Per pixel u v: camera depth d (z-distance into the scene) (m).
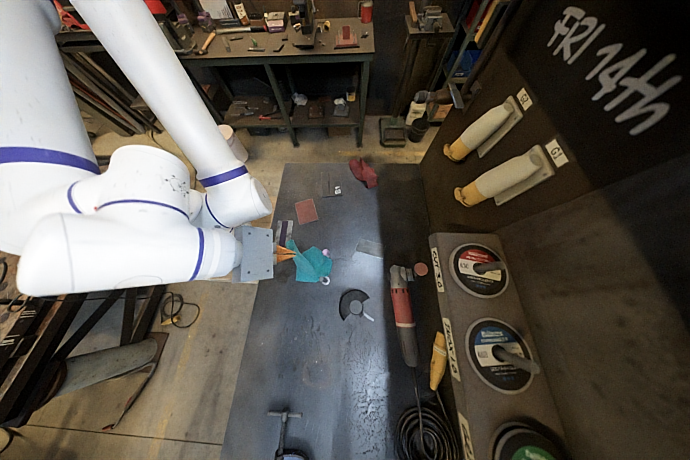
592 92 0.232
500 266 0.284
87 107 1.966
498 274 0.328
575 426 0.237
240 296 1.465
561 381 0.254
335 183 0.782
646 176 0.185
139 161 0.263
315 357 0.535
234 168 0.531
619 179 0.207
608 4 0.220
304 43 1.236
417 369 0.512
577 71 0.249
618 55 0.211
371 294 0.599
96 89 1.851
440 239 0.370
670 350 0.169
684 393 0.162
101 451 1.124
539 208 0.293
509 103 0.348
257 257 0.370
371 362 0.524
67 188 0.238
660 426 0.173
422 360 0.520
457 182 0.523
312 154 2.067
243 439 0.469
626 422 0.194
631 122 0.200
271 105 1.995
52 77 0.286
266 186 1.909
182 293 1.496
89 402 1.227
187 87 0.430
